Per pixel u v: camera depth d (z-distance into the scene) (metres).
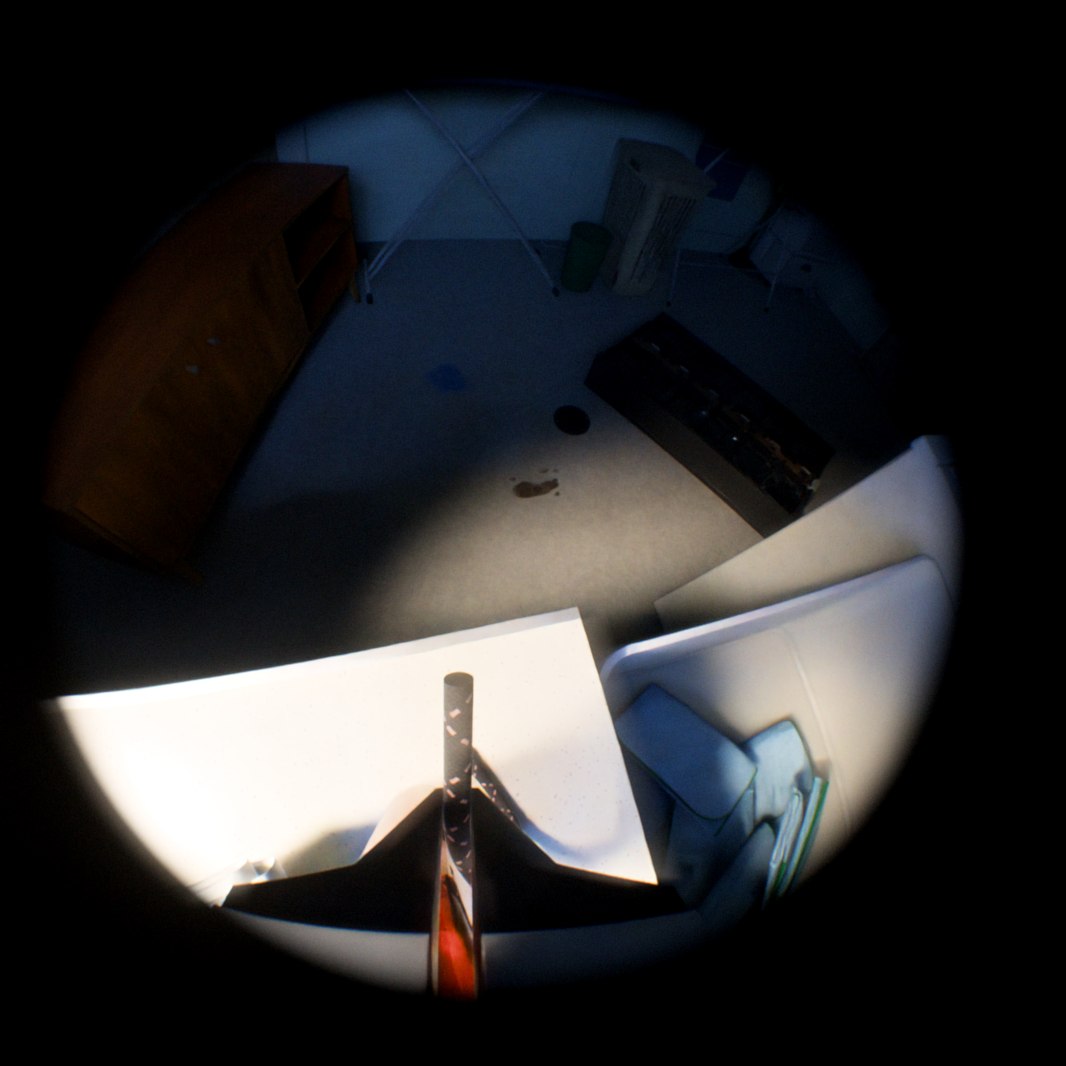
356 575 1.232
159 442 0.854
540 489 1.446
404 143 1.536
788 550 0.777
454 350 1.669
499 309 1.815
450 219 1.916
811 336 2.153
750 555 0.879
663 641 0.378
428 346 1.659
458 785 0.101
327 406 1.470
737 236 2.128
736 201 2.048
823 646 0.676
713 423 1.515
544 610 1.267
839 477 1.702
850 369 2.091
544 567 1.327
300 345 1.354
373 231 1.879
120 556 0.914
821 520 0.695
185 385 0.887
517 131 1.581
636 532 1.428
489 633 0.305
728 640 0.692
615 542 1.400
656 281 2.105
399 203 1.784
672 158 1.522
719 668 0.706
